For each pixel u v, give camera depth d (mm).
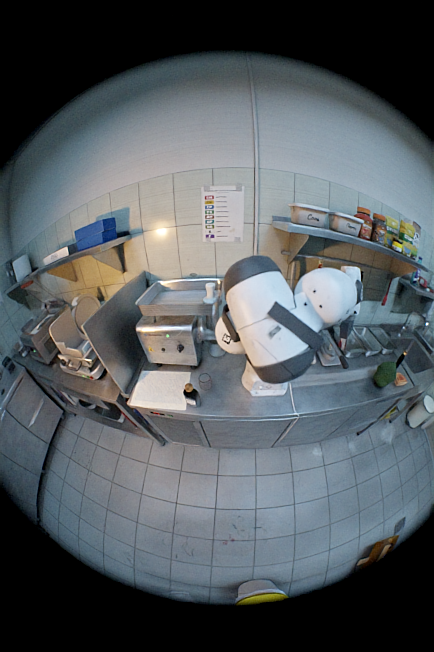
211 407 690
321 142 413
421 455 577
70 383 713
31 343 653
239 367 872
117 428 1100
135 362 841
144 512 662
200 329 775
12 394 513
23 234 582
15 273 593
